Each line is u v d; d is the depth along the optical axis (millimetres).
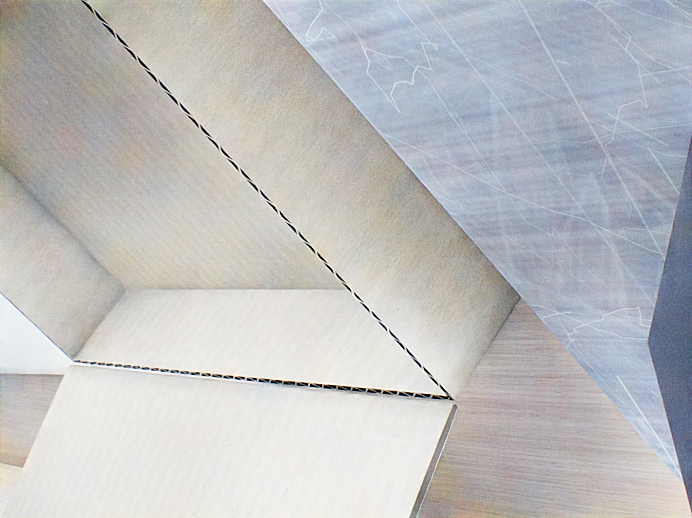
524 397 475
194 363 515
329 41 247
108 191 533
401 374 420
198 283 554
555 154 235
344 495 411
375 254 381
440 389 401
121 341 573
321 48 250
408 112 251
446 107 242
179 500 477
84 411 565
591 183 236
